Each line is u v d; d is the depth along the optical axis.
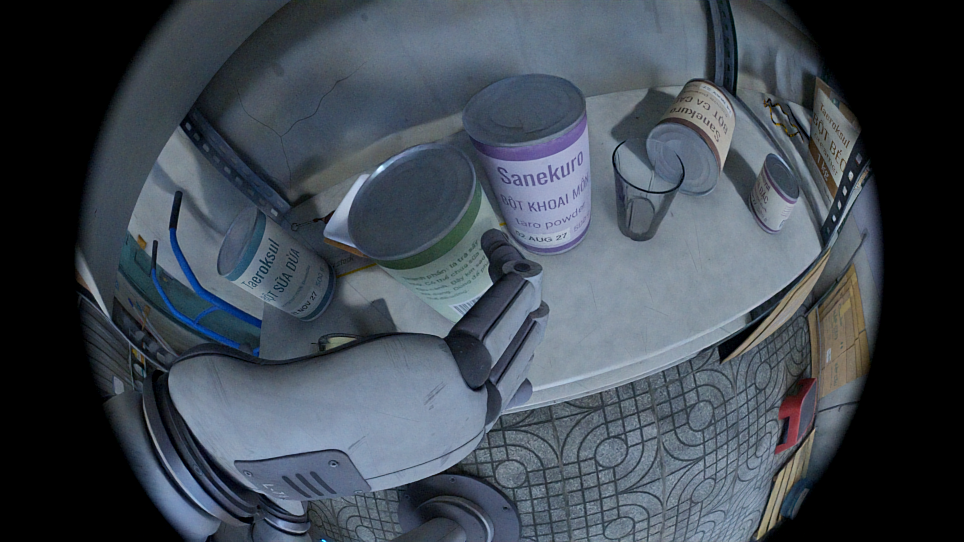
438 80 0.421
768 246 0.241
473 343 0.085
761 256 0.241
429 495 0.961
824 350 0.413
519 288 0.112
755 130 0.310
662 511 0.664
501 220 0.376
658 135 0.282
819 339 0.514
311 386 0.061
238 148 0.414
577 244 0.329
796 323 0.729
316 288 0.376
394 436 0.067
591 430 0.968
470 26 0.342
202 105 0.282
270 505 0.133
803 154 0.238
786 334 0.751
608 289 0.297
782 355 0.722
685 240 0.290
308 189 0.564
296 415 0.056
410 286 0.232
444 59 0.389
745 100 0.343
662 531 0.590
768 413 0.632
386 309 0.368
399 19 0.312
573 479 0.891
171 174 0.357
